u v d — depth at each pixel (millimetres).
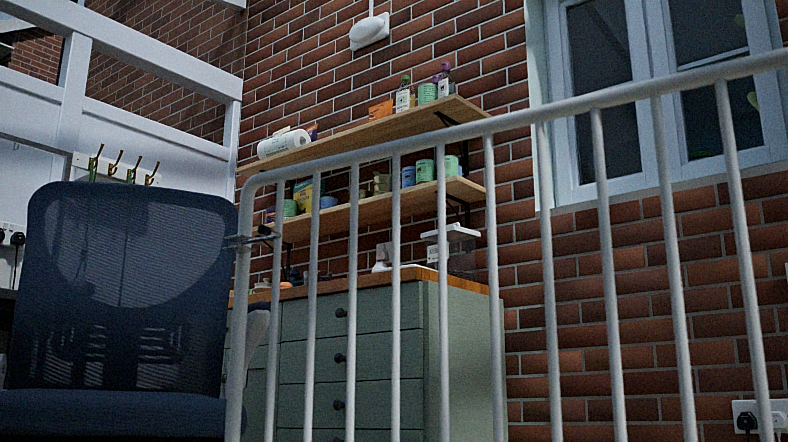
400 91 2707
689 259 2038
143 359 1584
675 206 2098
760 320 1881
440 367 703
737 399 1874
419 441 1959
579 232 2286
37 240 1652
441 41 2851
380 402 2076
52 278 1592
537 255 2360
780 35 2162
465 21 2793
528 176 2454
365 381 2131
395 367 731
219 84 3562
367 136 2754
